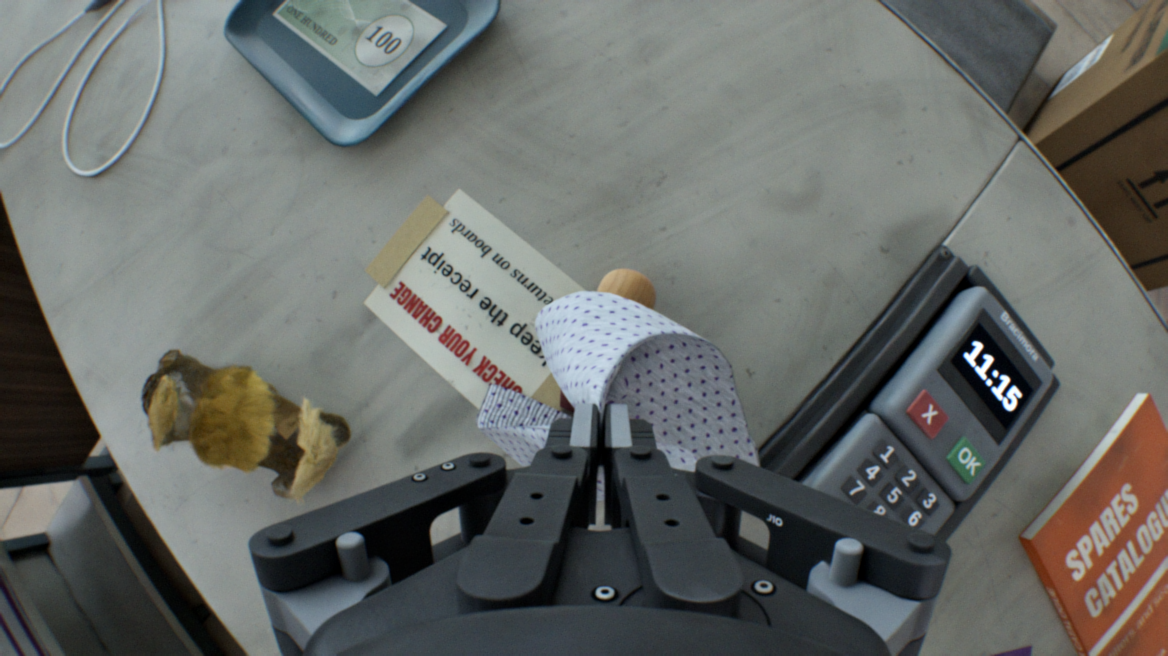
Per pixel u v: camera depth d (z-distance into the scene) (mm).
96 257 336
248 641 300
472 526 118
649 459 125
